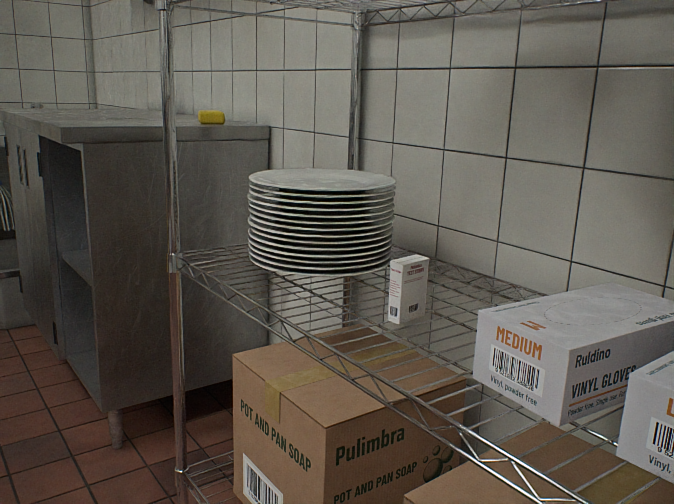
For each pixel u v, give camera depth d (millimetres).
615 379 659
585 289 793
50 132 1531
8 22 2858
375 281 1456
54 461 1706
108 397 1663
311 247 1041
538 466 868
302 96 1610
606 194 956
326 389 1071
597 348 628
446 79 1195
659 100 874
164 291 1687
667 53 857
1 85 2899
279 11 1649
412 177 1308
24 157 2008
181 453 1333
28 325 2627
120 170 1544
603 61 933
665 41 857
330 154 1540
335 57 1473
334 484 992
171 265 1219
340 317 1594
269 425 1105
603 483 834
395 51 1301
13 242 3043
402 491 1096
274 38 1686
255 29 1763
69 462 1698
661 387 535
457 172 1202
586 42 952
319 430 967
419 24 1235
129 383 1689
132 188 1572
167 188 1184
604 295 772
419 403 669
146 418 1933
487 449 1229
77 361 1923
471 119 1157
